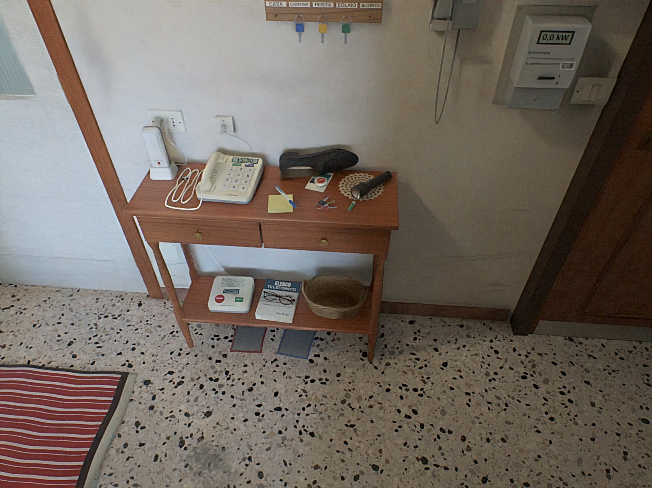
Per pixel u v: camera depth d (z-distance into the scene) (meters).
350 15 1.259
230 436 1.735
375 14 1.252
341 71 1.383
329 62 1.368
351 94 1.430
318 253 1.924
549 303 1.893
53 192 1.851
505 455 1.673
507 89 1.355
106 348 2.022
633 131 1.349
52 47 1.401
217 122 1.519
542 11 1.214
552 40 1.187
